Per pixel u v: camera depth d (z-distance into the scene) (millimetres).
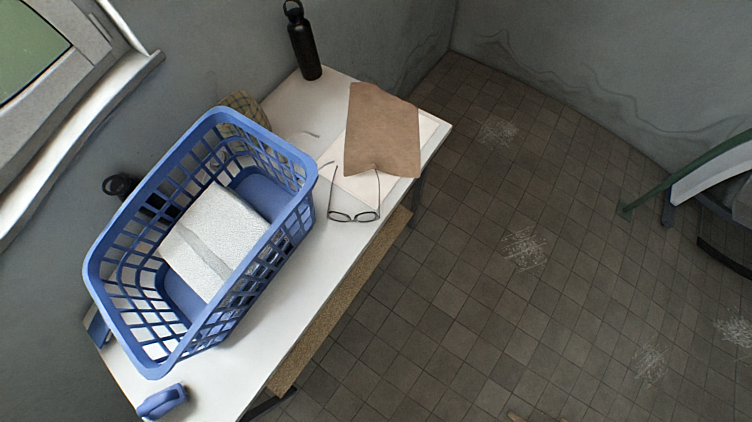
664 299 1281
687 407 1039
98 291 474
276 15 752
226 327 634
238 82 786
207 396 578
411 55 1650
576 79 1641
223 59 699
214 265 587
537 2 1408
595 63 1460
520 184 1637
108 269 697
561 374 1229
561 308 1352
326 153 798
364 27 1127
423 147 783
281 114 872
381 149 787
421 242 1553
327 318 1212
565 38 1474
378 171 762
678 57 1048
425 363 1320
